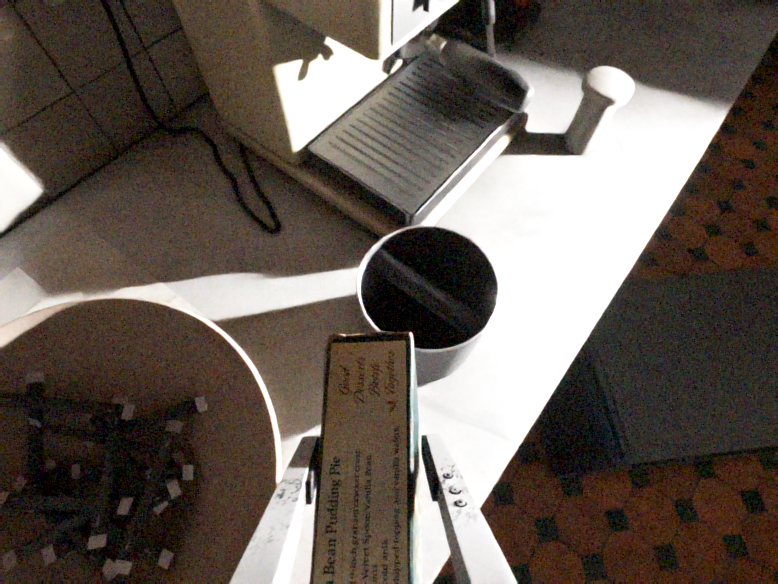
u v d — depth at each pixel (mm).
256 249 540
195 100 654
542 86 685
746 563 1175
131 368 386
